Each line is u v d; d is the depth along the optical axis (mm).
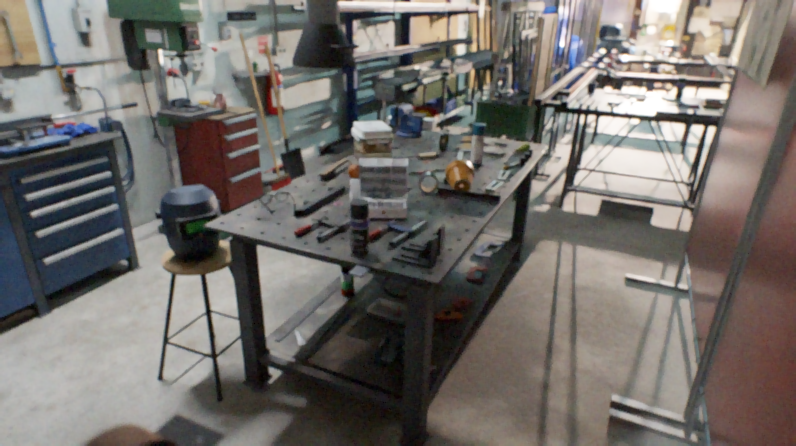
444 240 1848
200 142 4102
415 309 1806
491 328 2889
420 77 5903
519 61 6075
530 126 4559
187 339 2737
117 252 3262
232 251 2103
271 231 1990
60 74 3251
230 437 2137
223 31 4418
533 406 2338
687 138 4020
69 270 2999
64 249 2947
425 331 1827
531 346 2746
